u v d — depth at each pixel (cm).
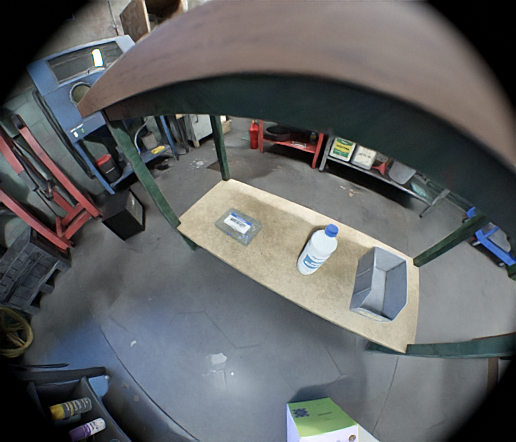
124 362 50.8
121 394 40.4
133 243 94.2
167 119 167.1
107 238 96.9
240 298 74.5
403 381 42.2
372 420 34.3
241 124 202.0
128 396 40.7
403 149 7.5
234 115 12.7
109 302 68.7
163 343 59.6
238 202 79.1
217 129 63.5
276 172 139.0
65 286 70.1
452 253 81.9
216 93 11.6
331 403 39.6
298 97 9.0
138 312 67.5
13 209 36.2
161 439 30.8
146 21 51.6
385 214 107.7
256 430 37.9
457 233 33.8
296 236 66.1
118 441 19.4
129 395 41.2
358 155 109.1
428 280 72.3
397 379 43.7
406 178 97.7
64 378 24.0
